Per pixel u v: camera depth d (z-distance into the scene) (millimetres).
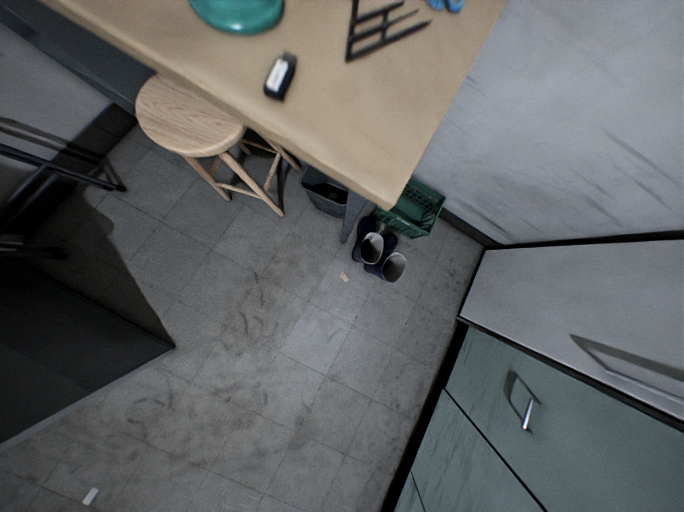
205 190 811
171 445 678
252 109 152
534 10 272
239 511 689
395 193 166
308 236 867
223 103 155
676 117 291
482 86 392
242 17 152
